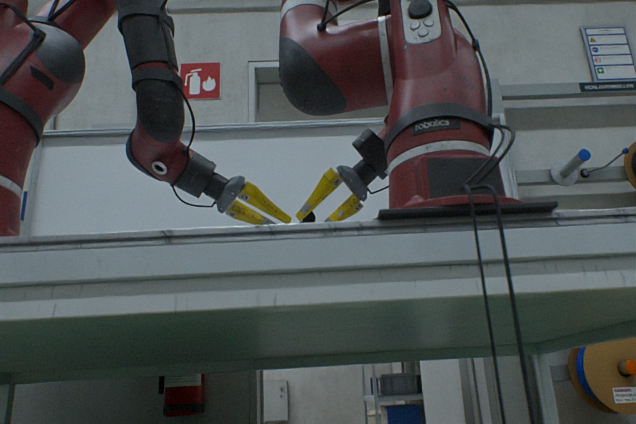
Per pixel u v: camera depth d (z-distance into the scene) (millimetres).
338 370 6051
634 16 2577
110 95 2358
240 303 523
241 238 546
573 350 1937
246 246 531
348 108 825
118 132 1987
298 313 806
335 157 1995
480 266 470
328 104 809
